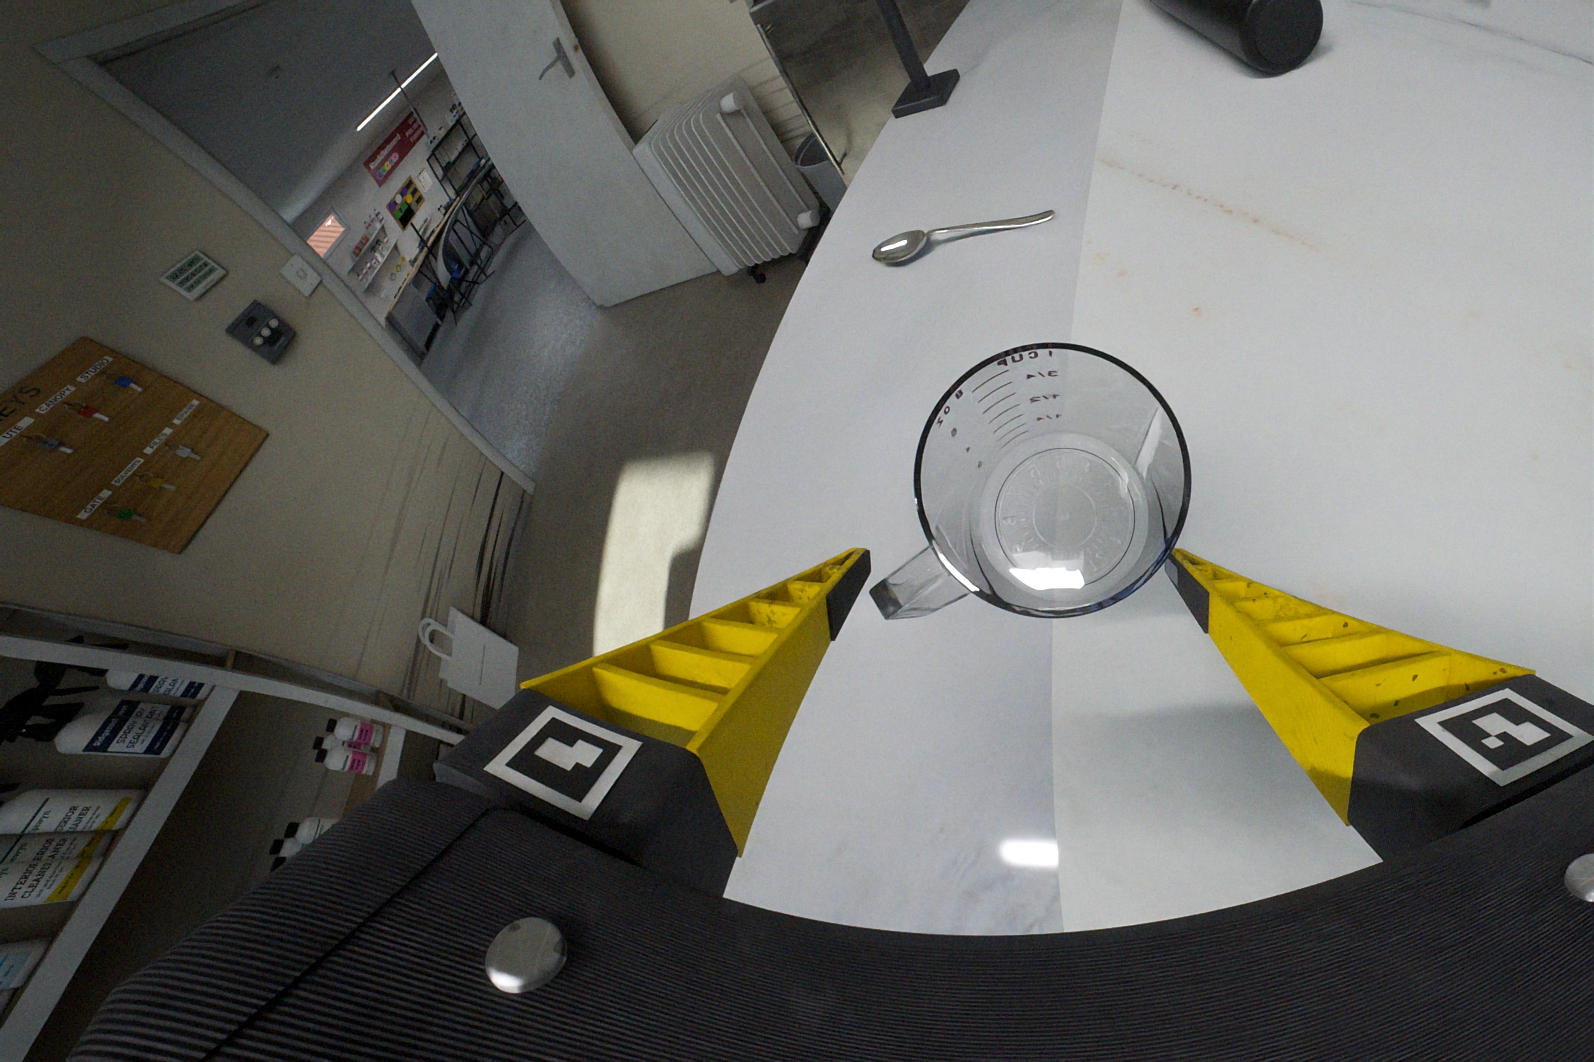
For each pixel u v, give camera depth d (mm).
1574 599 210
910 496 266
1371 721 87
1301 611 122
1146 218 376
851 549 130
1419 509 243
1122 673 210
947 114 510
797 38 803
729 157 1229
